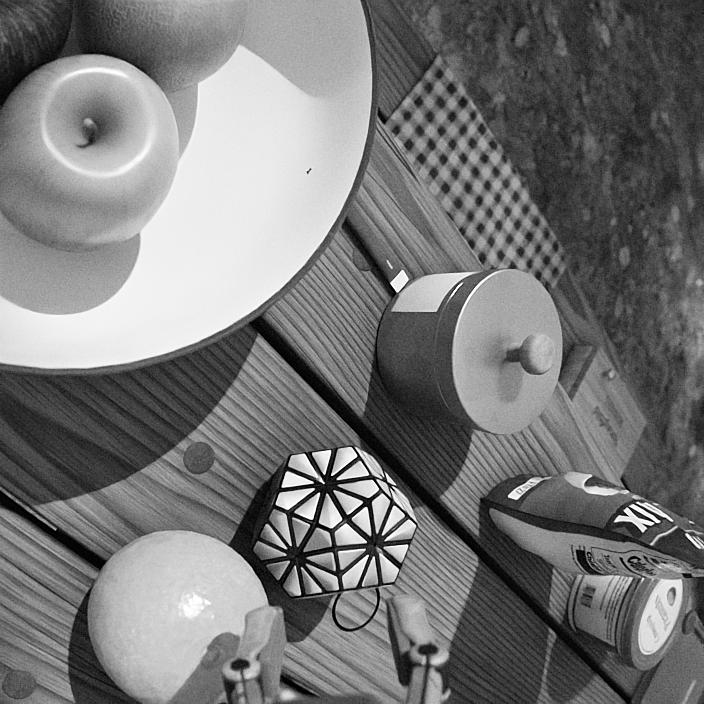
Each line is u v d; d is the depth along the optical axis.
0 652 0.259
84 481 0.280
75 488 0.278
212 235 0.285
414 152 0.772
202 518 0.315
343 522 0.277
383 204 0.365
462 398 0.320
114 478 0.288
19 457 0.262
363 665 0.382
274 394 0.334
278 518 0.287
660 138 1.936
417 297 0.353
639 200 1.863
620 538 0.343
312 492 0.291
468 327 0.319
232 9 0.231
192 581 0.239
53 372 0.200
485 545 0.438
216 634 0.234
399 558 0.297
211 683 0.233
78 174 0.201
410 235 0.378
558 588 0.495
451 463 0.411
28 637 0.266
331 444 0.356
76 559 0.281
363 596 0.378
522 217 0.893
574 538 0.376
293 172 0.291
